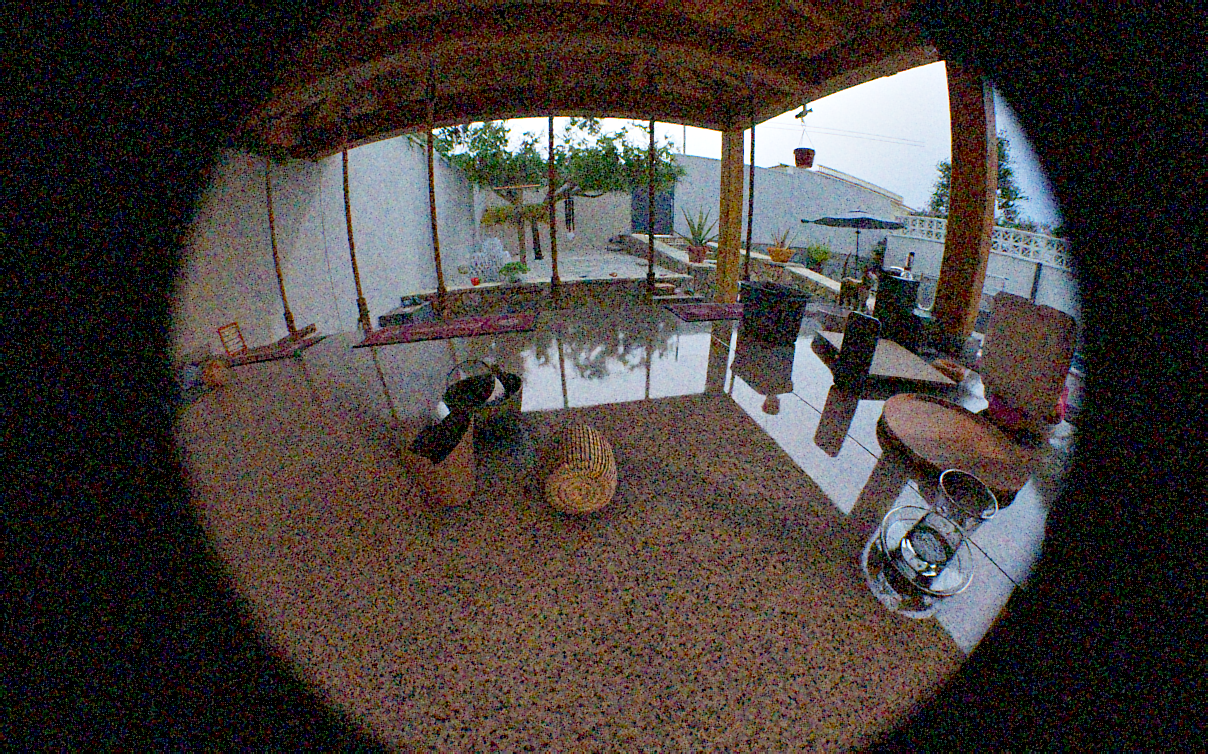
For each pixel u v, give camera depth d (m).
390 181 2.542
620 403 0.486
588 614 0.188
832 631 0.152
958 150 0.519
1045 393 0.229
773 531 0.253
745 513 0.278
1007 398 0.327
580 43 0.860
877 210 9.309
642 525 0.271
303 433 0.354
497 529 0.259
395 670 0.119
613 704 0.125
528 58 1.347
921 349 0.687
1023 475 0.203
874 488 0.282
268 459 0.280
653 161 1.119
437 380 0.556
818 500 0.281
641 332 0.833
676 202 7.996
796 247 8.935
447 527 0.253
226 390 0.450
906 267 0.938
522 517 0.276
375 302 2.480
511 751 0.089
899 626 0.135
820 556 0.218
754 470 0.336
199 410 0.342
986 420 0.360
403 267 3.053
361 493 0.272
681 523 0.272
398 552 0.215
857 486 0.290
